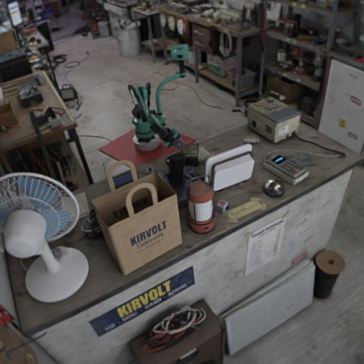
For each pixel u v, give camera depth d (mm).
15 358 678
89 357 1188
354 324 1705
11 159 1982
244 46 3987
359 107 2549
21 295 981
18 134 2012
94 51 6083
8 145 1916
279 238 1436
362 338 1631
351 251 2105
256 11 3325
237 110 3627
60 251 1060
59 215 875
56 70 5436
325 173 1319
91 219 1191
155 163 1474
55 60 5787
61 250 1082
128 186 1009
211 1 4513
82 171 2736
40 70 3059
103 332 1136
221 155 1214
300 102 3523
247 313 1564
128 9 5621
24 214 814
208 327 1268
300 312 1815
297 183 1285
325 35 2913
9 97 2520
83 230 1129
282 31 3192
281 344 1681
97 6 6633
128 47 5520
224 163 1233
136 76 4874
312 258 1801
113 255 1056
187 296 1300
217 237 1117
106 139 3501
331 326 1720
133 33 5410
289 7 3305
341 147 1450
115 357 1285
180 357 1190
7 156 1958
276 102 1570
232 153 1235
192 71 4839
